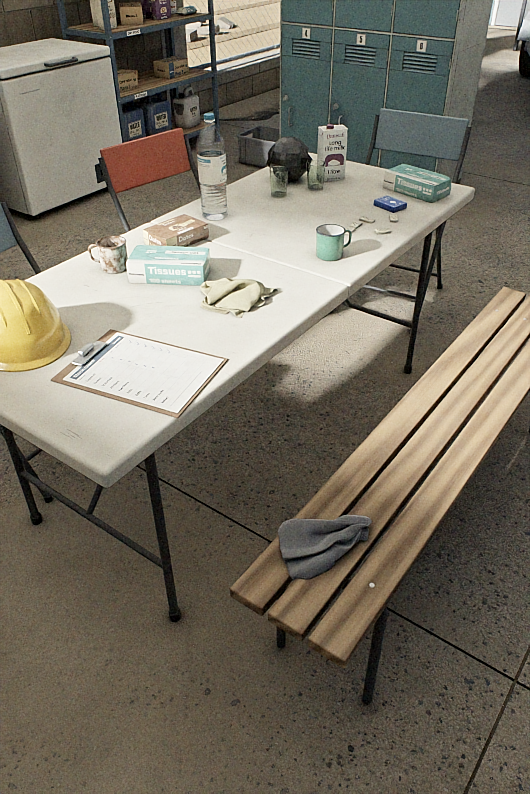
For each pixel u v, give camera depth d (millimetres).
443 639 1749
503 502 2134
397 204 2168
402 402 1833
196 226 1971
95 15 4260
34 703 1619
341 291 1747
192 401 1370
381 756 1512
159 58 5278
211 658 1709
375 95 3835
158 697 1628
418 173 2281
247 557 1968
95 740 1547
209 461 2302
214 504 2140
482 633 1759
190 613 1817
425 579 1899
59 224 3971
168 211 4116
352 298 3213
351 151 4112
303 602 1320
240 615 1810
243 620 1798
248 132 4817
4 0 4104
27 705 1615
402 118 2856
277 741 1541
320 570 1371
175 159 2691
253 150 4709
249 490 2188
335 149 2332
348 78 3881
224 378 1435
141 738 1549
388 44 3643
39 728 1570
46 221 4009
